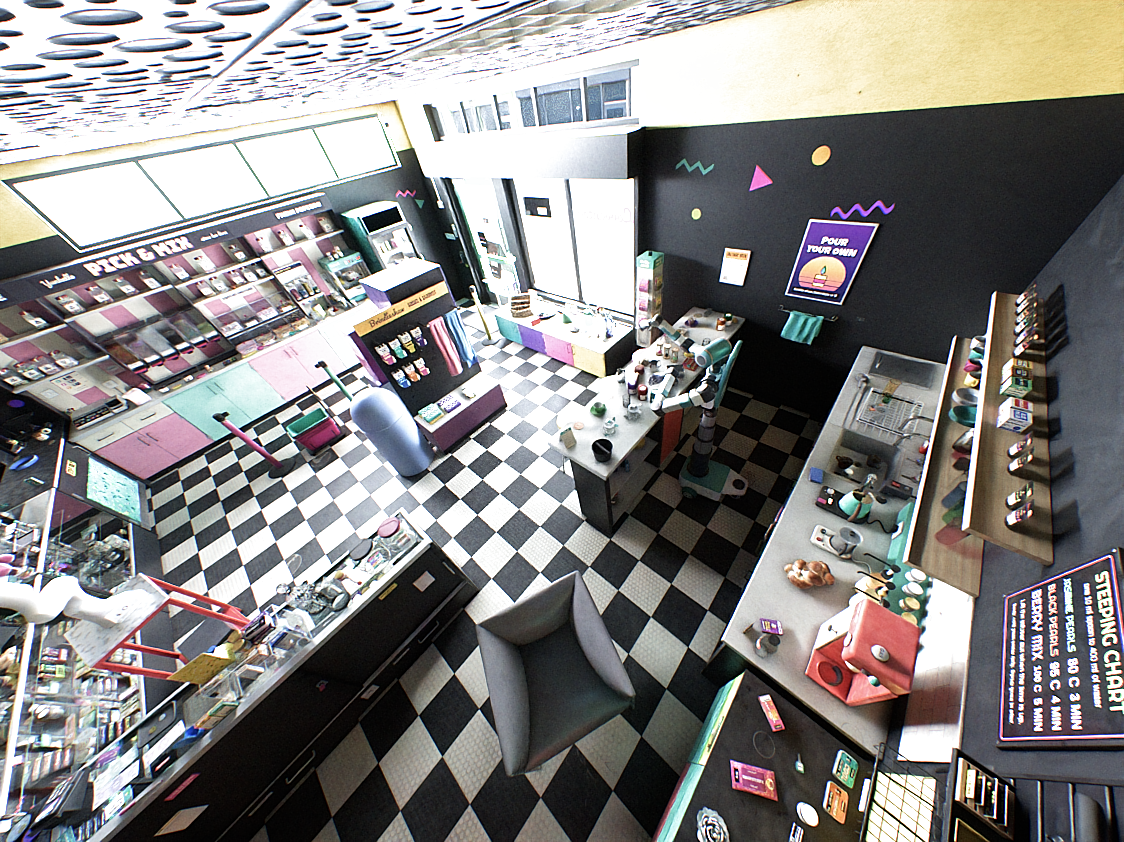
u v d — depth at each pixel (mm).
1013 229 2070
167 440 4216
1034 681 877
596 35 1883
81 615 1989
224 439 4686
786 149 2522
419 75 2305
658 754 2001
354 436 4408
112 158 3485
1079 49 1629
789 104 2373
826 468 2162
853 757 1302
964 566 1298
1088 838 598
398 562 2069
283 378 4860
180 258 4067
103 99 1149
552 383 4640
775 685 1520
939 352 2648
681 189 3161
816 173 2494
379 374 3730
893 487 1950
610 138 3017
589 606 1956
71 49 654
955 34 1813
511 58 2274
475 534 3177
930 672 1257
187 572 3302
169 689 2513
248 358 4457
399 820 1952
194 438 4397
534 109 3747
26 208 3252
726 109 2609
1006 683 946
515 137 3980
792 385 3603
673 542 2876
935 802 960
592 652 1846
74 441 3652
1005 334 1728
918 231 2334
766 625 1603
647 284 3650
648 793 1898
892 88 2050
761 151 2623
